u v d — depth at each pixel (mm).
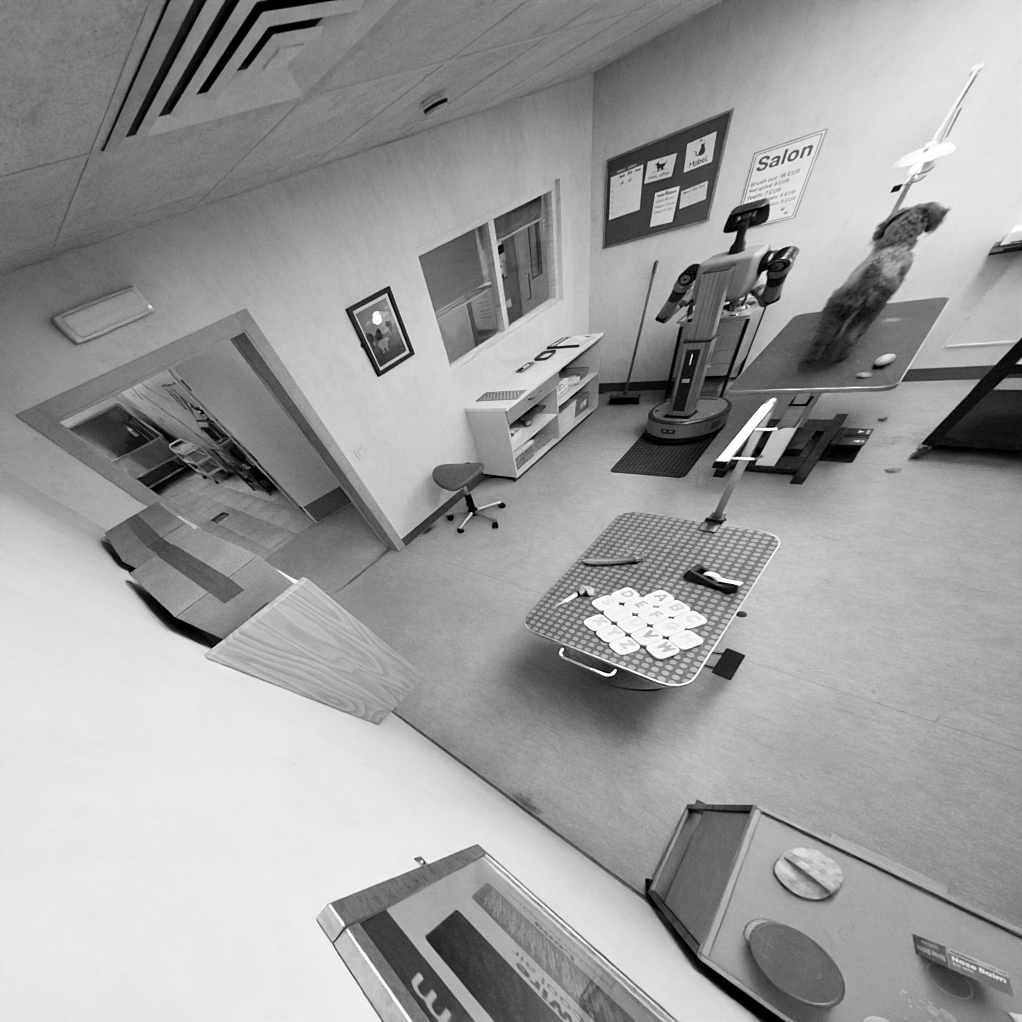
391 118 1389
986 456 2090
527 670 2060
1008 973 629
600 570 1503
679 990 556
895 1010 638
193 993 149
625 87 2308
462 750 1871
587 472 3127
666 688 1775
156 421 6108
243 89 704
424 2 730
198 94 690
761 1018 713
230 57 627
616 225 2852
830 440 2440
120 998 133
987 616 1578
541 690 1958
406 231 1993
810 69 1942
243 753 387
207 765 320
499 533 2937
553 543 2676
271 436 3173
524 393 2757
